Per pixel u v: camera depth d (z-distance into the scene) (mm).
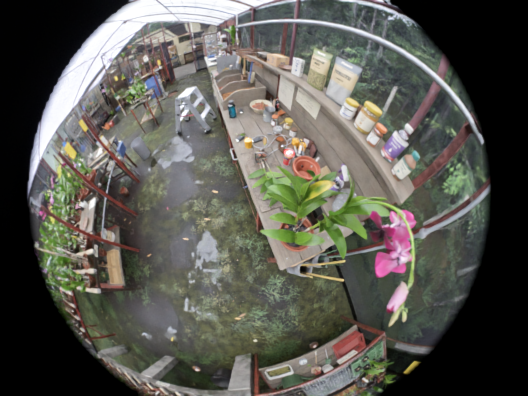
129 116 2987
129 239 1449
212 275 1372
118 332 649
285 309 1225
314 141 1037
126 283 1153
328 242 745
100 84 1848
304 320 1152
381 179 560
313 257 728
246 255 1490
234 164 2020
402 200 348
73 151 474
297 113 1102
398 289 90
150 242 1473
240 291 1314
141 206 1684
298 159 873
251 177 886
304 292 1311
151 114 2165
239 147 1033
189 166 1999
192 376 602
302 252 722
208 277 1362
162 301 1154
